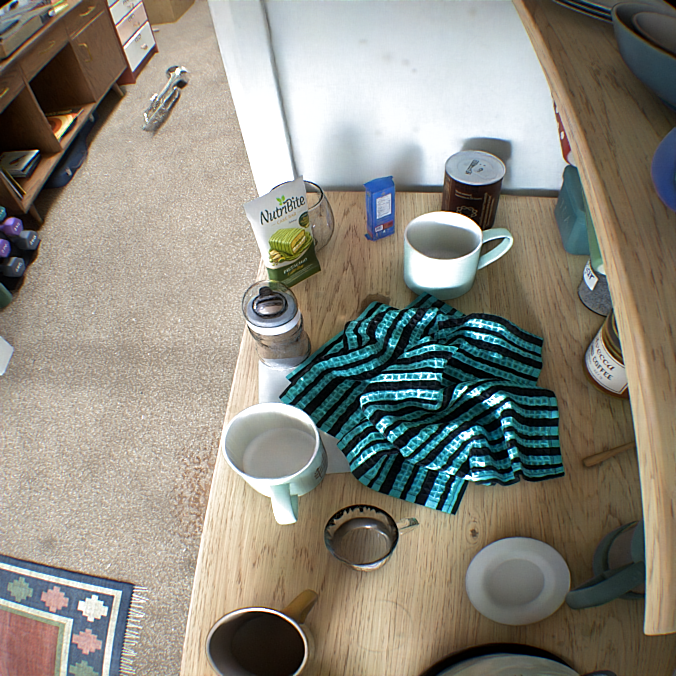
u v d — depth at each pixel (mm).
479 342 694
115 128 2486
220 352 1747
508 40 641
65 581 1367
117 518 1471
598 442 632
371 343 678
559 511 591
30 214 2193
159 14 3109
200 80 2668
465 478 614
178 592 1351
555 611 518
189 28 3083
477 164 744
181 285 1906
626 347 256
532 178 862
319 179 908
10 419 1661
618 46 323
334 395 681
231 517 614
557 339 712
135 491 1513
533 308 741
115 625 1297
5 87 1695
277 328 631
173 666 1238
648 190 295
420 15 622
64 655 1244
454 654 496
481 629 528
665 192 239
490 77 699
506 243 731
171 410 1647
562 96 356
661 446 214
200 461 1553
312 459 551
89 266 1992
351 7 619
